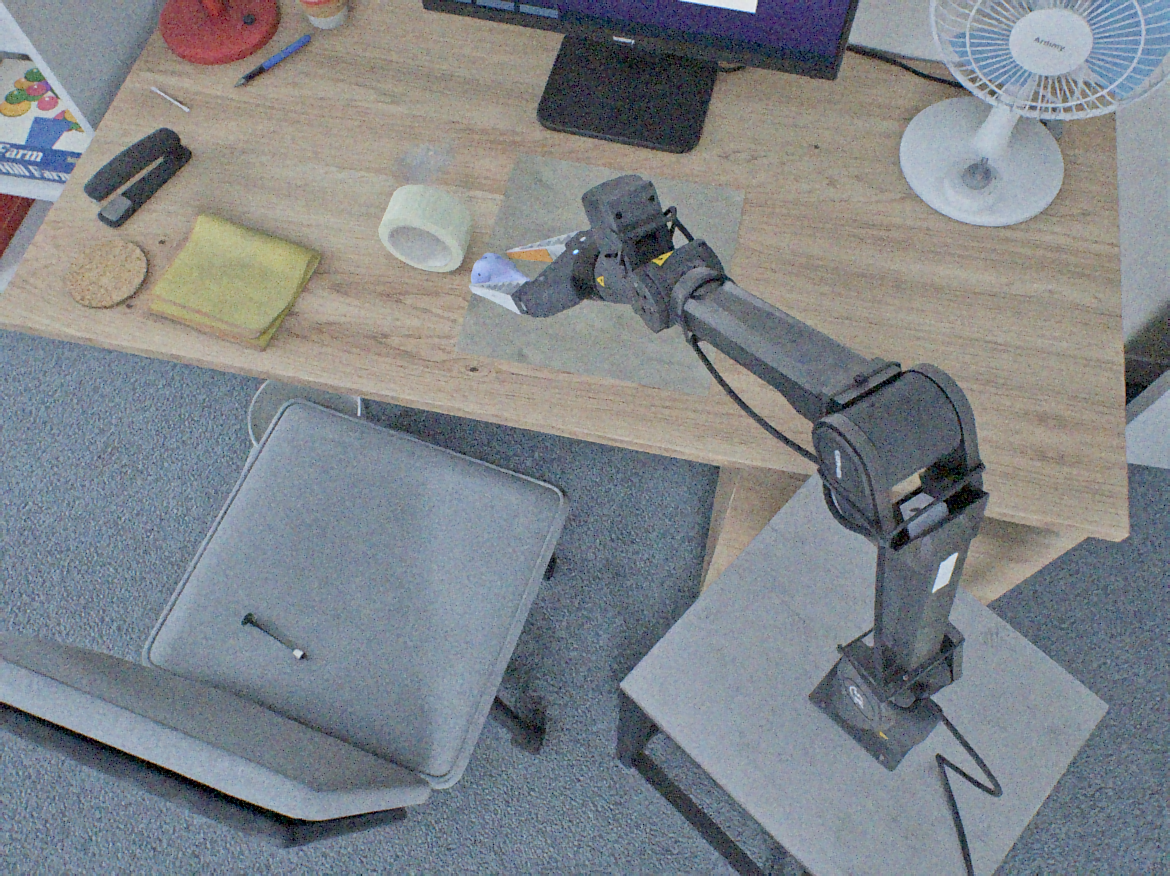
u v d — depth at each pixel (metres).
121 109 1.268
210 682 1.206
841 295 1.129
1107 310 1.116
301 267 1.133
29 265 1.158
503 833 1.542
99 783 1.581
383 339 1.108
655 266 0.778
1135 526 1.762
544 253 1.013
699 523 1.772
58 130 1.564
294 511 1.289
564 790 1.570
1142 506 1.779
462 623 1.230
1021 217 1.161
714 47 1.129
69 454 1.845
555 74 1.272
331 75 1.291
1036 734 0.873
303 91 1.279
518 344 1.102
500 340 1.105
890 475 0.562
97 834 1.546
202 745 0.753
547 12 1.144
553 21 1.155
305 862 1.526
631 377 1.082
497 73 1.290
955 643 0.731
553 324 1.114
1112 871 1.510
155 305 1.121
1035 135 1.204
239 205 1.195
